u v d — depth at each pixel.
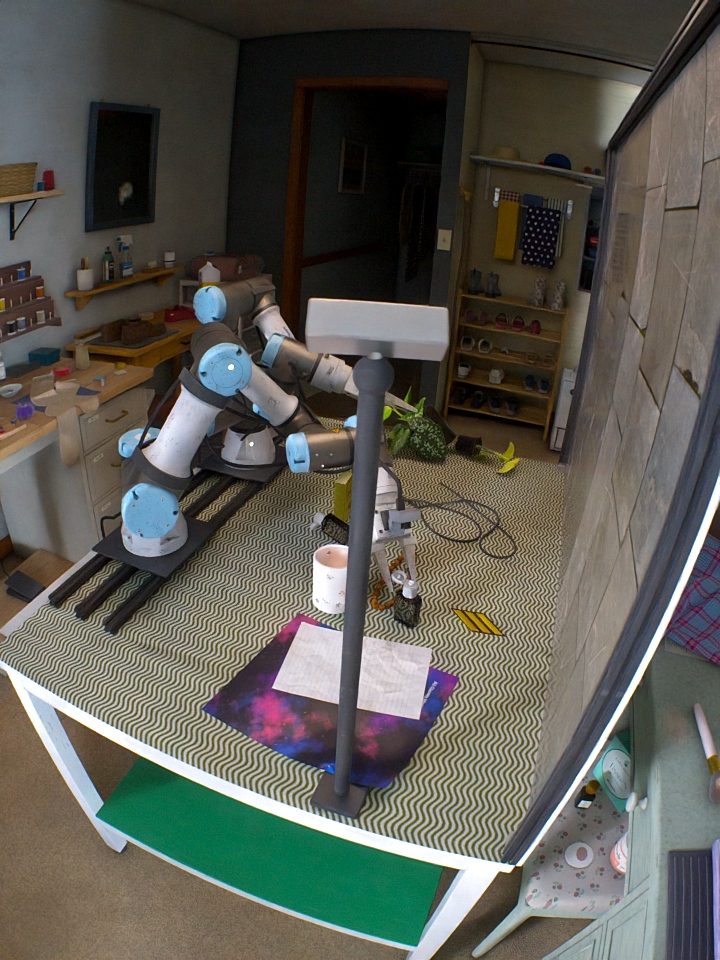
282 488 1.282
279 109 2.771
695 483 0.301
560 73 2.718
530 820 0.485
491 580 1.036
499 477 1.407
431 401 3.333
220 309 1.005
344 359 4.741
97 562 0.952
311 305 0.354
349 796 0.612
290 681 0.788
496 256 3.255
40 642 0.781
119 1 1.624
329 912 0.856
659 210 0.557
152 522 0.825
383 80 2.534
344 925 0.832
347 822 0.590
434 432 1.415
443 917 0.686
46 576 1.850
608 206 1.147
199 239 2.970
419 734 0.718
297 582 0.994
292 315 3.359
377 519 0.900
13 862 0.963
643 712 0.803
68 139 1.784
